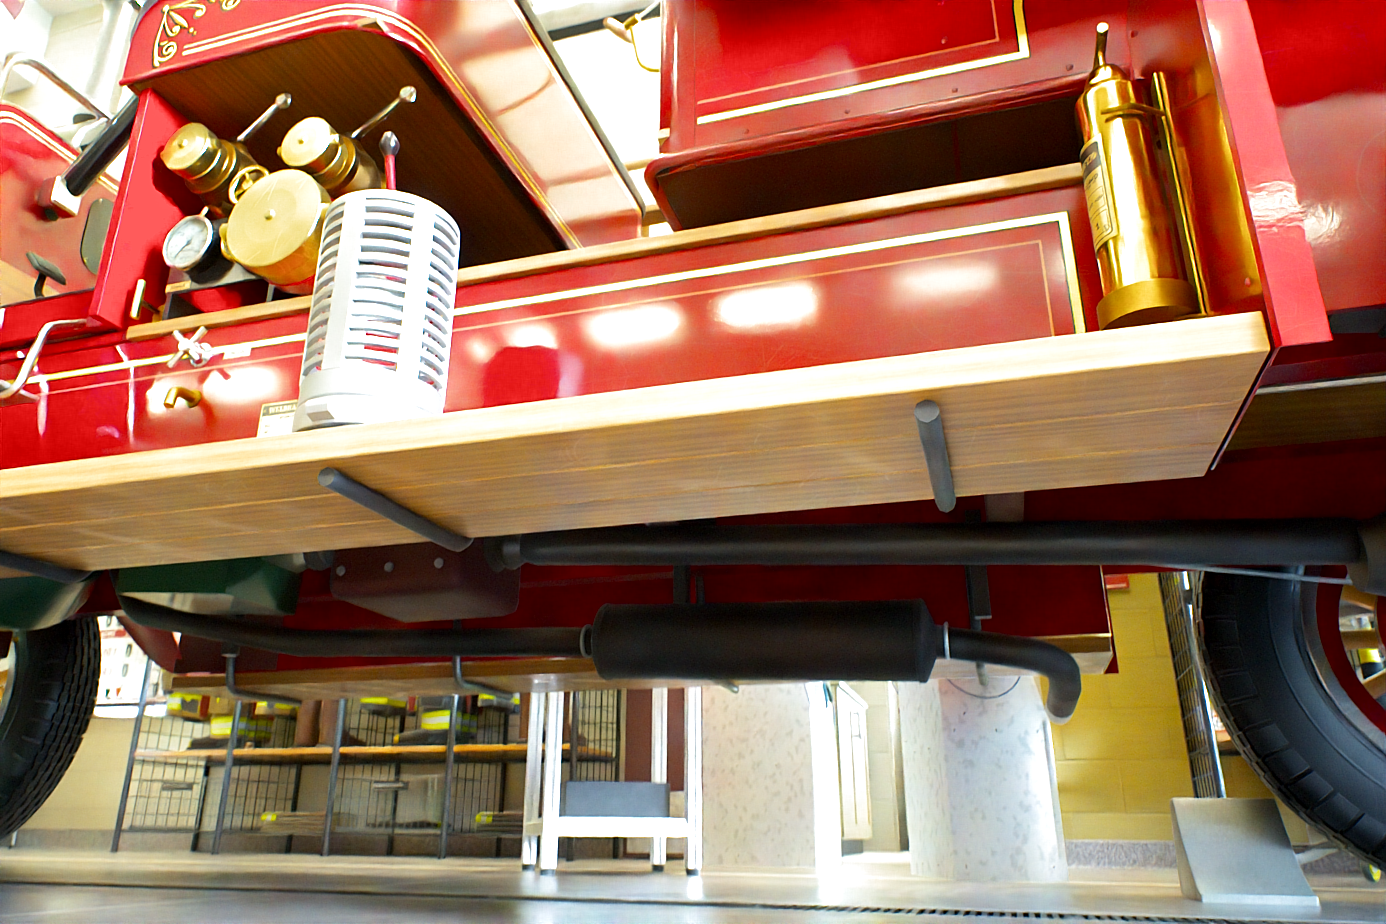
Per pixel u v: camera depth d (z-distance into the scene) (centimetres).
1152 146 107.1
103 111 244.2
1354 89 114.8
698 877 275.4
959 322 122.5
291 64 173.4
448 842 486.6
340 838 504.9
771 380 92.2
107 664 586.3
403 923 132.0
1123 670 421.3
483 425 100.4
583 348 138.2
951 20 135.4
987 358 86.6
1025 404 90.1
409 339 114.9
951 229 127.0
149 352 164.5
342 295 115.1
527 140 211.1
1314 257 109.8
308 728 483.5
